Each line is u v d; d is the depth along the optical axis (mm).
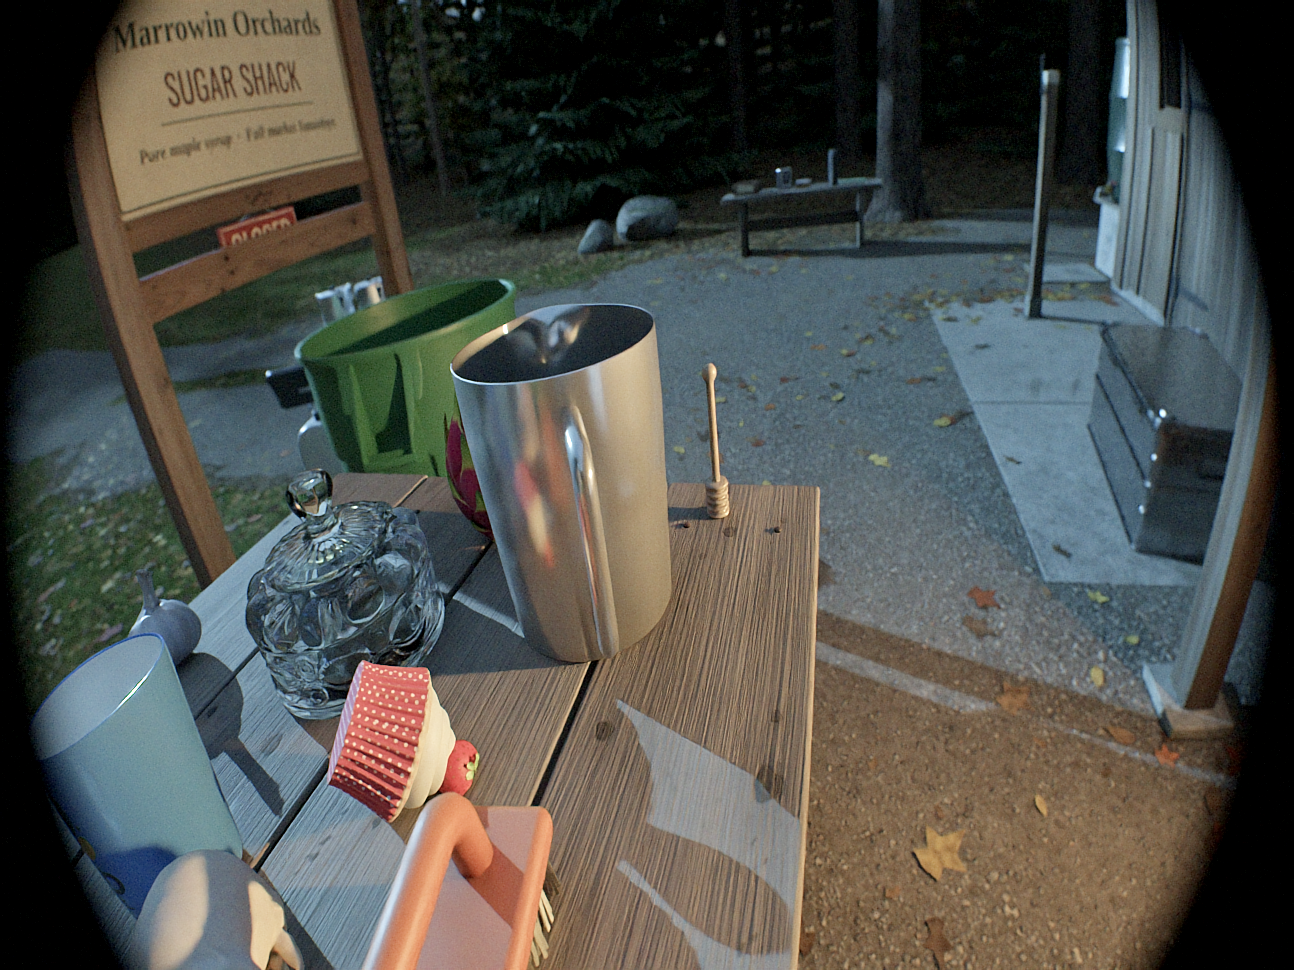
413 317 1837
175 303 1382
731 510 508
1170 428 1397
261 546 589
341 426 1391
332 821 315
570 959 244
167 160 1314
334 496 657
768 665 362
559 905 264
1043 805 1066
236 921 197
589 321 430
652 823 291
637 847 282
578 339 437
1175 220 2592
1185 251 2538
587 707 358
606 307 419
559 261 6938
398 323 1821
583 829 294
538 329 436
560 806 306
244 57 1504
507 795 316
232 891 207
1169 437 1417
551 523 342
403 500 626
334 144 1862
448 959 208
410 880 187
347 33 1839
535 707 364
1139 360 1718
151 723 239
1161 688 1165
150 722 239
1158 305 2859
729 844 276
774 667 360
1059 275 3746
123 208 1213
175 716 256
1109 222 3614
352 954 254
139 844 231
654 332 356
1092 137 6590
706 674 364
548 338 438
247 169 1551
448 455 484
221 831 276
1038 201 2969
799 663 360
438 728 305
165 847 242
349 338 1711
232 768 352
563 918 259
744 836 278
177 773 251
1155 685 1176
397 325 1821
